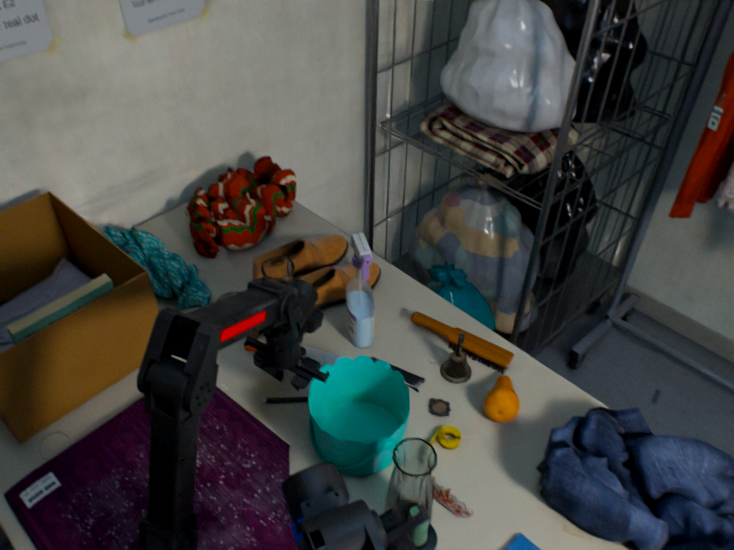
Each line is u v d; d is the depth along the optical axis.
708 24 2.001
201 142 1.760
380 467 1.166
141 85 1.554
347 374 1.242
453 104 2.007
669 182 2.338
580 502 1.044
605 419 1.161
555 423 1.253
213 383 0.853
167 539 0.923
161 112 1.629
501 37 1.735
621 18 1.900
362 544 0.568
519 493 1.145
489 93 1.800
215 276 1.574
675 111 2.106
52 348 1.175
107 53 1.458
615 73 1.974
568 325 2.443
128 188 1.672
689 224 2.357
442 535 1.089
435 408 1.272
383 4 1.973
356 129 2.173
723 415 2.309
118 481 1.152
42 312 1.135
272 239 1.677
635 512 0.999
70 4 1.353
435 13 2.158
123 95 1.535
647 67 2.202
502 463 1.189
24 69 1.354
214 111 1.738
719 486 1.045
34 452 1.215
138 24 1.472
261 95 1.822
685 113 1.879
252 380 1.337
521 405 1.284
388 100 2.213
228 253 1.637
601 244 2.686
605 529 1.048
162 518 0.909
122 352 1.307
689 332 2.563
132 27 1.466
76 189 1.572
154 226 1.722
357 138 2.200
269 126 1.900
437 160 2.608
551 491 1.074
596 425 1.143
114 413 1.279
